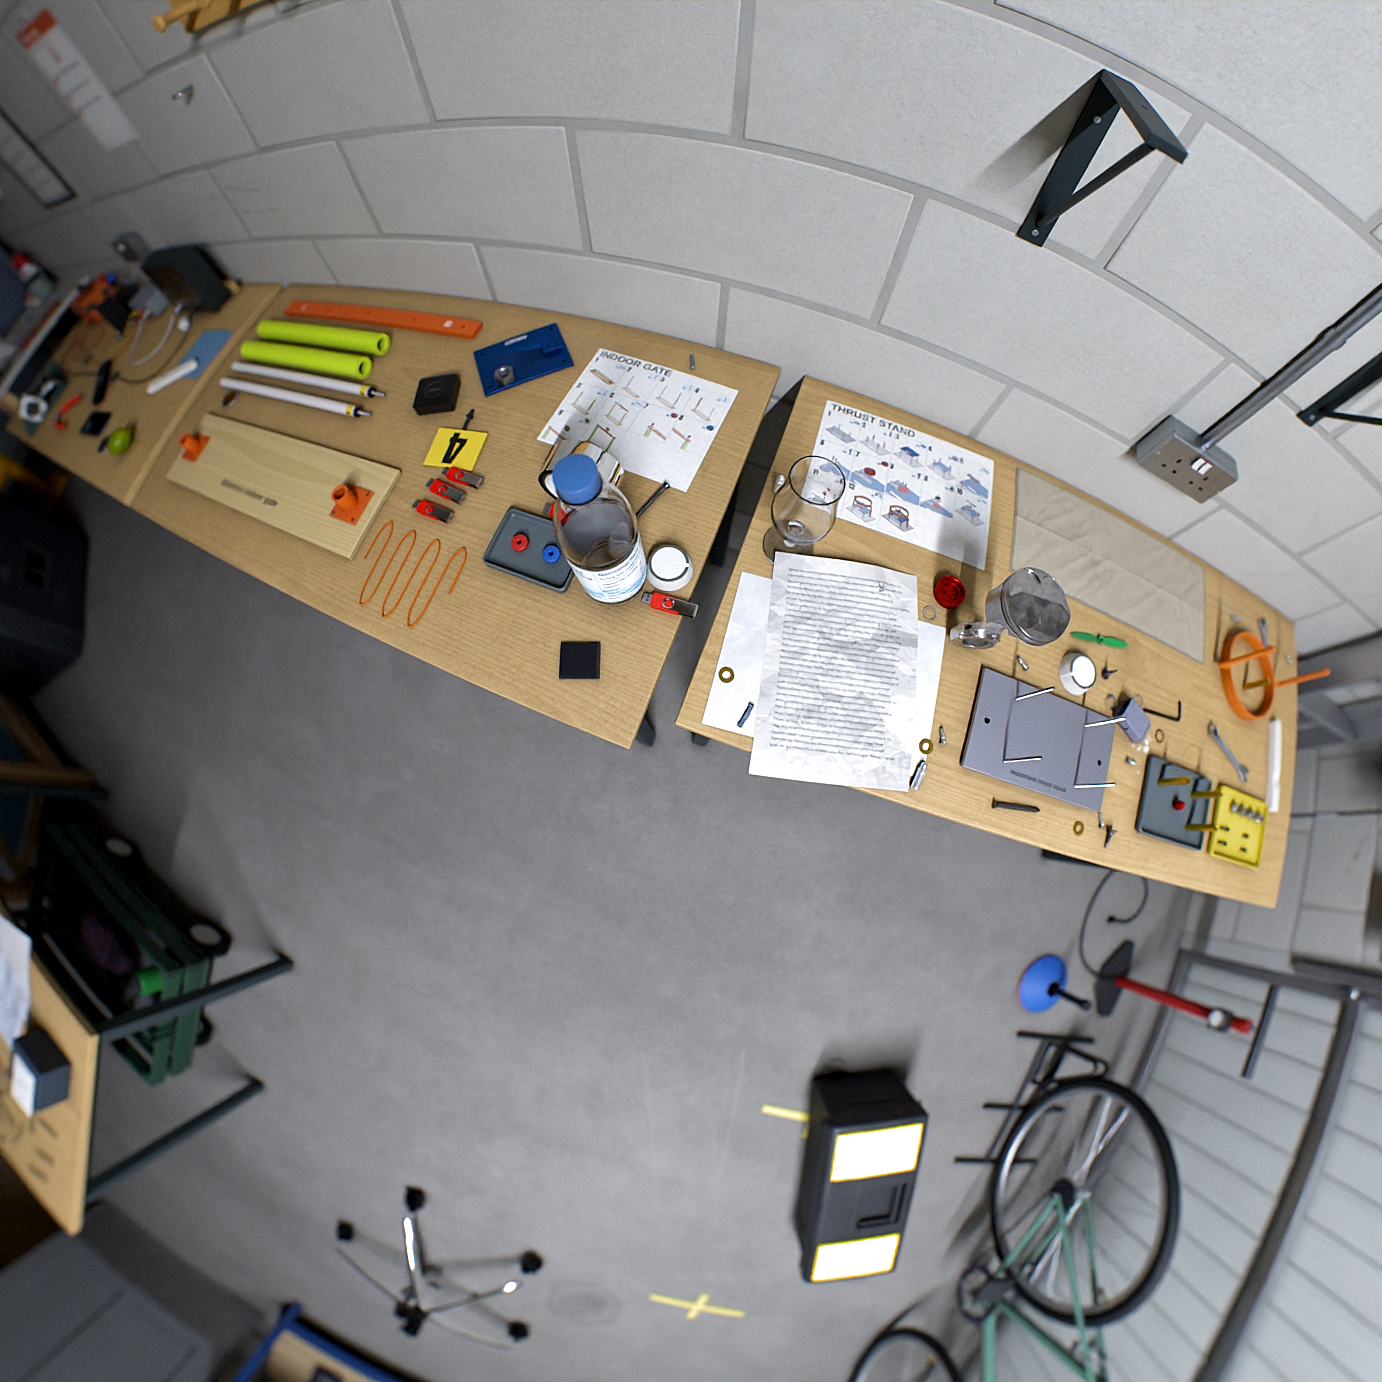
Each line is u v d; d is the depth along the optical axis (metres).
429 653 0.674
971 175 0.401
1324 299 0.260
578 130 0.499
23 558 1.181
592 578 0.580
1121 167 0.237
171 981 0.844
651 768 1.365
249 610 1.493
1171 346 0.446
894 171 0.436
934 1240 0.894
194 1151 0.899
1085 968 1.162
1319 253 0.230
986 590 0.698
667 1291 0.866
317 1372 0.539
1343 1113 0.379
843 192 0.487
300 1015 1.128
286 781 1.338
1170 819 0.591
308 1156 0.965
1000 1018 1.138
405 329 0.851
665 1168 1.030
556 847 1.305
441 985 1.187
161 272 0.769
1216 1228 0.455
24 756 1.117
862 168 0.449
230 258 0.865
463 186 0.619
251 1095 0.967
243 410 0.813
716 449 0.760
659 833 1.318
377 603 0.694
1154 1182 0.696
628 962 1.219
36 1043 0.400
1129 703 0.622
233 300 0.930
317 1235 0.852
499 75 0.430
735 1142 1.056
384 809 1.324
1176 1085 0.858
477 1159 1.020
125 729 1.363
